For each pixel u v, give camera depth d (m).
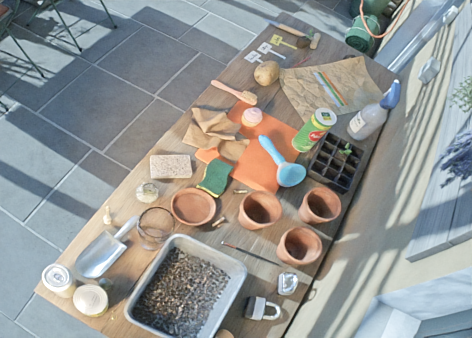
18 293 1.594
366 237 0.969
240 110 1.317
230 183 1.179
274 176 1.223
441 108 1.000
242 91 1.364
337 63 1.552
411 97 1.349
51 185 1.895
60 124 2.073
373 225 0.977
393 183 1.030
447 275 0.554
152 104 2.280
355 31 2.859
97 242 0.979
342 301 0.841
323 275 1.073
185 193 1.119
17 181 1.855
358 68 1.568
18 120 2.018
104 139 2.095
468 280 0.530
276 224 1.149
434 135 0.946
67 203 1.873
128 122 2.182
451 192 0.655
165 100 2.318
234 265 0.994
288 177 1.186
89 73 2.282
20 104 2.070
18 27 2.334
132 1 2.686
